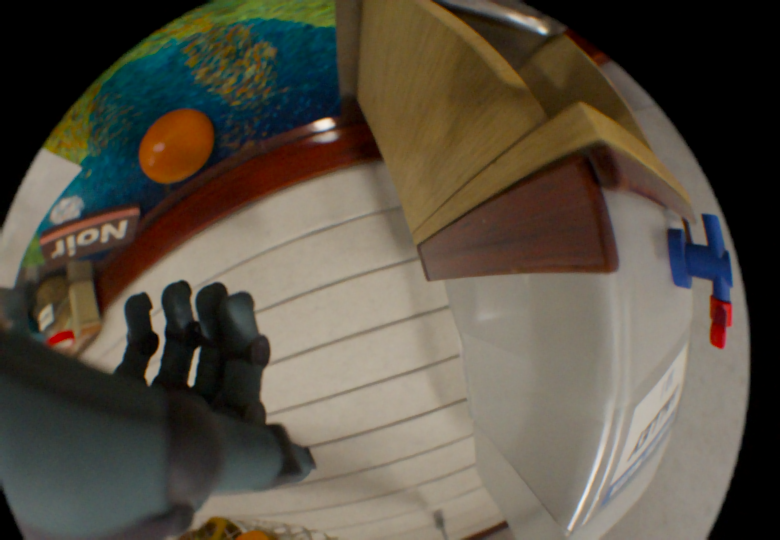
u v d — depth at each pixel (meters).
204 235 0.271
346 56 0.097
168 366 0.078
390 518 0.426
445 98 0.068
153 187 0.170
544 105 0.105
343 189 0.269
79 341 0.224
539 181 0.054
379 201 0.276
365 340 0.325
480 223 0.105
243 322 0.075
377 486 0.397
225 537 0.209
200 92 0.080
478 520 0.452
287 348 0.323
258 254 0.290
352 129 0.230
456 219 0.132
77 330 0.207
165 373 0.077
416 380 0.344
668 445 0.102
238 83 0.093
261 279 0.296
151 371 0.320
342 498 0.402
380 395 0.348
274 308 0.308
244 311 0.074
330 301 0.309
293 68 0.099
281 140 0.219
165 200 0.214
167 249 0.257
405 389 0.347
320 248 0.290
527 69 0.076
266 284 0.298
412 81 0.077
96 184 0.085
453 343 0.331
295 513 0.412
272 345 0.321
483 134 0.065
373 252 0.295
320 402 0.347
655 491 0.107
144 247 0.250
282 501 0.402
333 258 0.294
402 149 0.149
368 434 0.364
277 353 0.324
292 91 0.134
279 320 0.312
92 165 0.058
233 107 0.124
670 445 0.098
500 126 0.053
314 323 0.316
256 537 0.208
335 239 0.288
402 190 0.196
